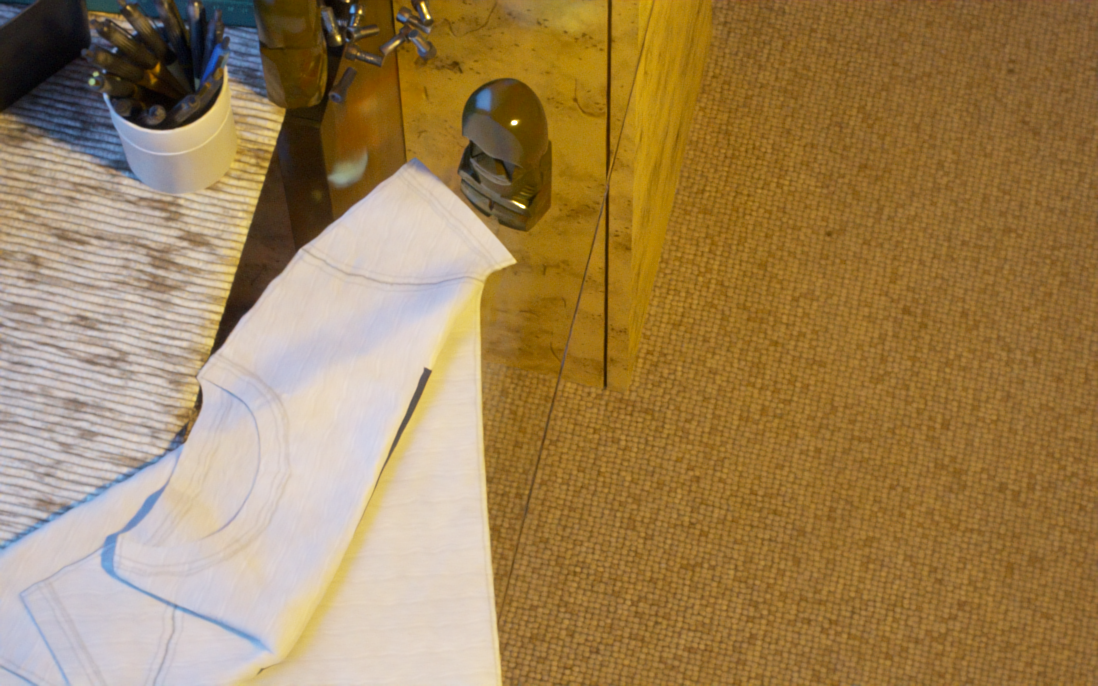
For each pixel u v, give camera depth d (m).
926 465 2.438
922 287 2.514
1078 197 2.555
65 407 1.630
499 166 1.619
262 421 1.614
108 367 1.641
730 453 2.442
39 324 1.653
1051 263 2.525
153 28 1.628
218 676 1.545
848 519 2.416
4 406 1.630
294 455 1.611
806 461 2.439
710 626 2.373
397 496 1.605
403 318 1.642
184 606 1.563
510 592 2.385
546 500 2.422
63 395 1.633
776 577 2.392
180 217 1.685
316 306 1.659
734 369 2.478
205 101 1.604
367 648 1.565
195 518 1.586
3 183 1.695
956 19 2.637
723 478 2.432
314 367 1.629
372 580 1.583
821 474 2.434
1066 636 2.370
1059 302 2.508
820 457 2.441
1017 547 2.405
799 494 2.426
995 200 2.553
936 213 2.547
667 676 2.353
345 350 1.636
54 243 1.677
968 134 2.583
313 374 1.627
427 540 1.594
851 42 2.626
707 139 2.580
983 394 2.468
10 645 1.561
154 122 1.587
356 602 1.577
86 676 1.551
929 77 2.610
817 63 2.616
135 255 1.673
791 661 2.359
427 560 1.589
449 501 1.604
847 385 2.471
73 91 1.723
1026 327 2.497
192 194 1.692
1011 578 2.393
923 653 2.363
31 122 1.713
